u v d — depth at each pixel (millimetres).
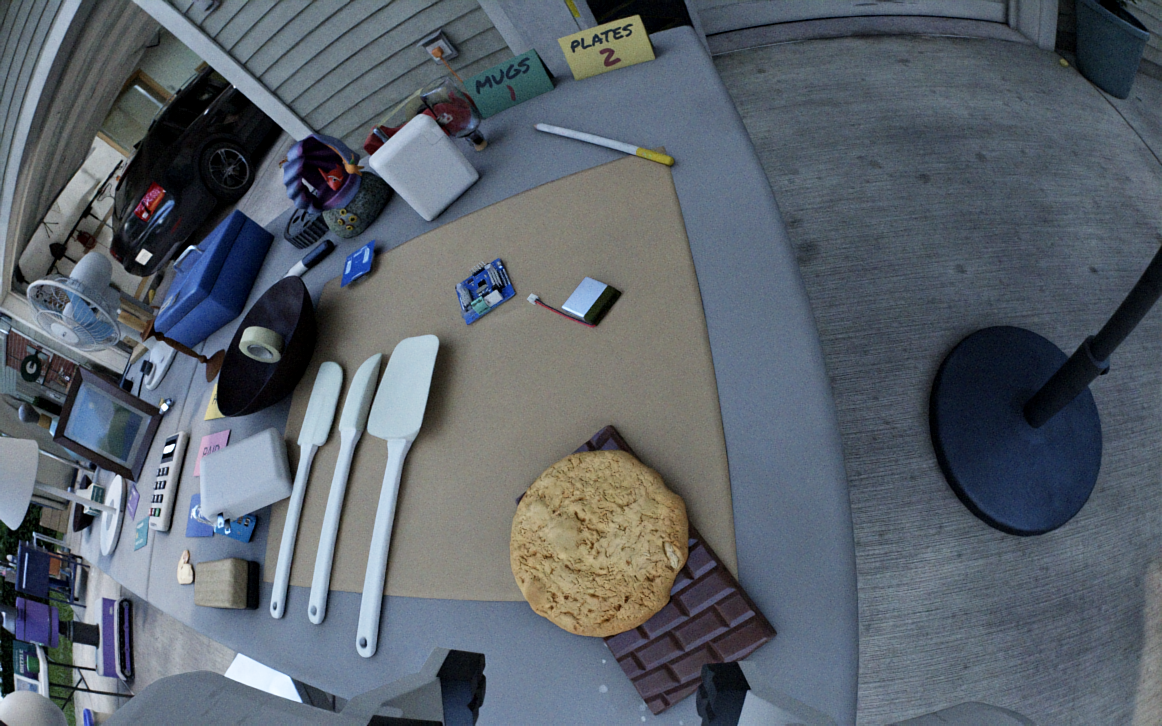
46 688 1225
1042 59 754
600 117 406
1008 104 832
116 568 643
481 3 1291
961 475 686
